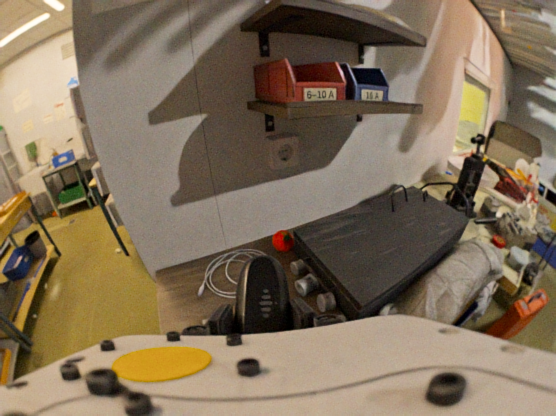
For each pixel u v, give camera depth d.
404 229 0.486
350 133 0.582
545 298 0.507
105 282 1.597
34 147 2.286
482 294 0.912
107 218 1.638
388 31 0.282
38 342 0.965
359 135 0.598
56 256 1.876
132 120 0.359
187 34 0.317
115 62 0.289
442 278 0.351
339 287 0.393
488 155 1.203
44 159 2.516
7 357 0.599
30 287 1.236
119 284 1.586
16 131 2.012
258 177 0.536
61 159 2.284
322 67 0.345
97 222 2.449
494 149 1.129
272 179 0.555
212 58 0.361
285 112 0.302
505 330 0.637
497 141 1.079
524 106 1.152
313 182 0.614
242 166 0.505
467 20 0.519
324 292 0.455
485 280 0.373
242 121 0.452
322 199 0.662
